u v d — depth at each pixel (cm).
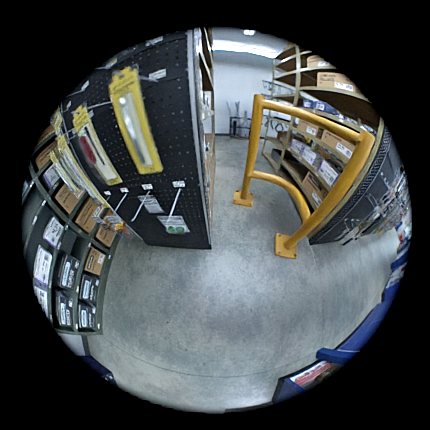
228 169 172.4
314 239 85.3
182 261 88.3
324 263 78.2
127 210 53.7
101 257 72.4
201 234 73.0
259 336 50.5
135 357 29.5
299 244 93.6
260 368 30.1
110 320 46.8
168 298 69.7
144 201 42.0
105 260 75.5
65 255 32.3
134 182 38.6
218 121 281.3
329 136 48.5
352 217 51.0
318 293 62.4
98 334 27.8
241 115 258.7
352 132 14.5
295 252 86.0
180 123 22.8
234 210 120.0
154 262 86.7
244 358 39.3
